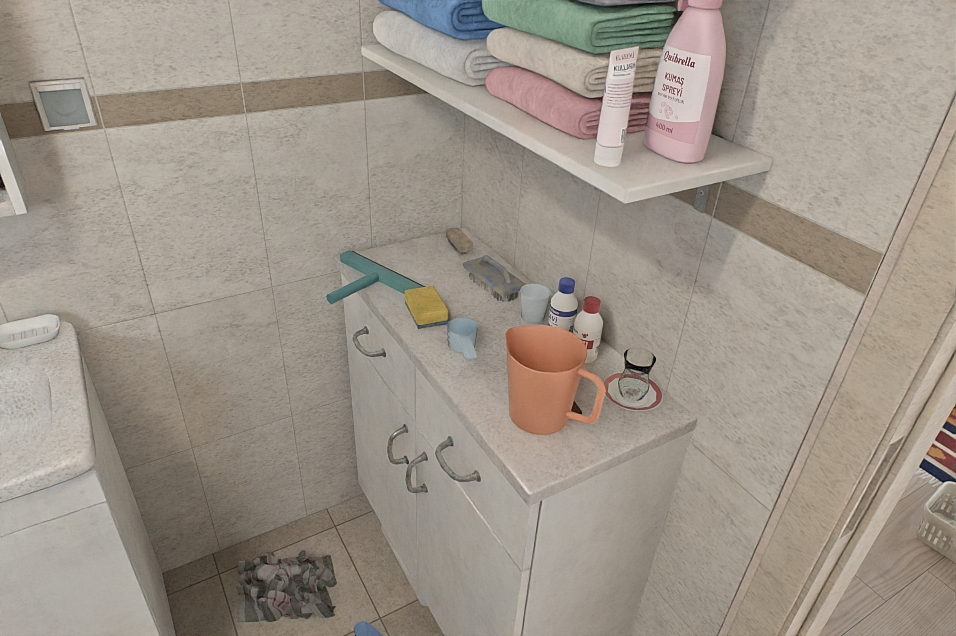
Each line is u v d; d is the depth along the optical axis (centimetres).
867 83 74.4
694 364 109.4
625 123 78.5
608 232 120.0
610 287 123.5
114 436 149.8
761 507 104.5
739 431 104.5
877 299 80.1
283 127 134.4
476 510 118.7
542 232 138.5
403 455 148.9
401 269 148.9
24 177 115.5
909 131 71.8
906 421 82.2
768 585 105.9
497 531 112.6
